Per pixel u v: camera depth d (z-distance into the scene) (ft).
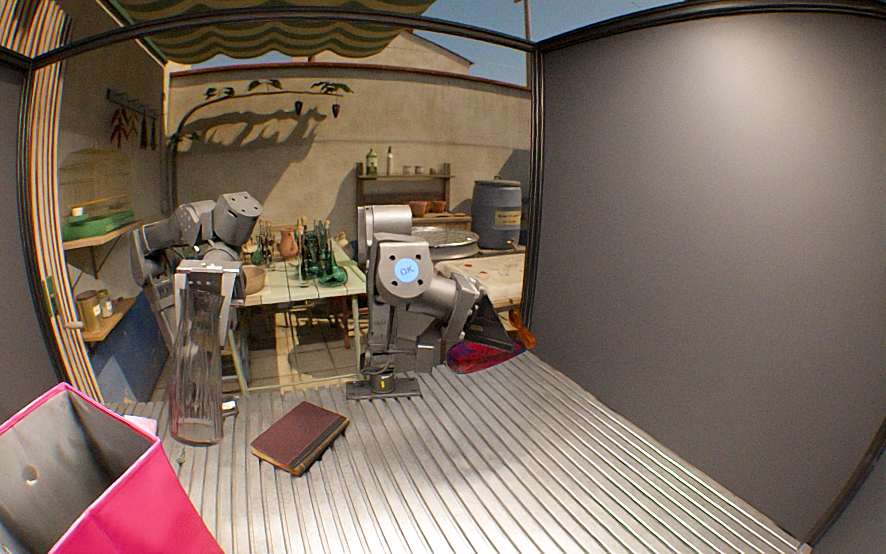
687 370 1.917
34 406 0.842
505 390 2.945
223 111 8.467
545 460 2.103
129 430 0.998
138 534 0.708
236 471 1.864
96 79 3.450
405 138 10.892
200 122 8.265
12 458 0.600
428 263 1.329
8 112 1.054
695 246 1.838
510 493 1.889
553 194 3.079
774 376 1.296
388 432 2.424
